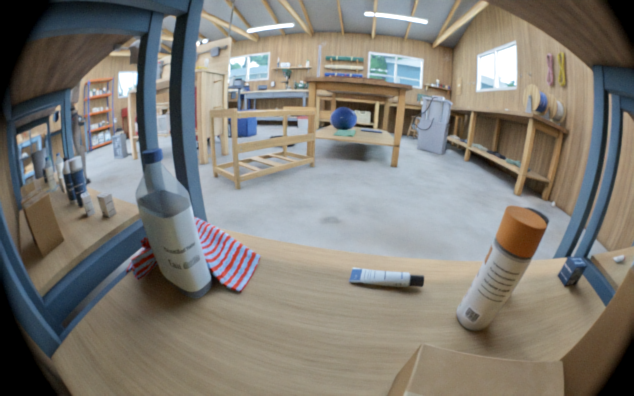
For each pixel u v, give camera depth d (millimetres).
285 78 5137
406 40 4273
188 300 270
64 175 386
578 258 252
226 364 188
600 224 287
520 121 1854
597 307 139
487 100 2873
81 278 229
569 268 254
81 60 322
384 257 421
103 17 164
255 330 247
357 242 876
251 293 311
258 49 4910
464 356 133
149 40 345
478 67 3045
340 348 233
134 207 511
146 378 123
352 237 909
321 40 4624
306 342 240
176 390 129
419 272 376
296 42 4725
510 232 190
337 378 191
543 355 139
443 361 134
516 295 281
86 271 250
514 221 185
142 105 412
